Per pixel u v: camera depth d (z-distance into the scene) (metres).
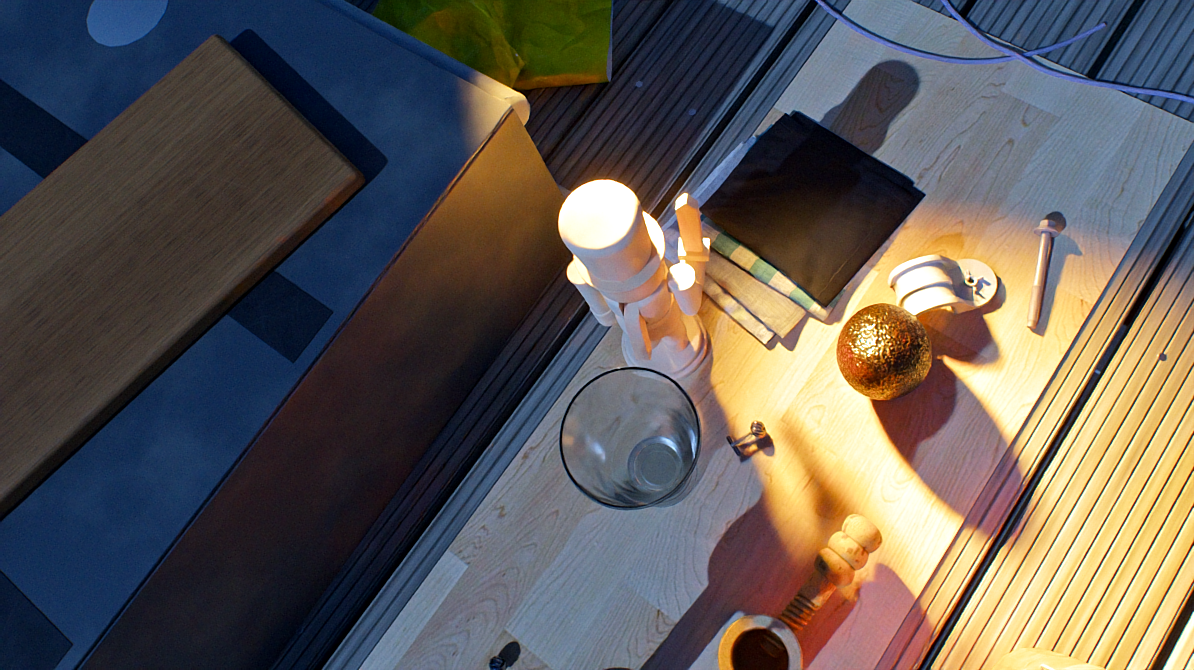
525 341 0.775
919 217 0.754
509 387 0.762
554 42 0.866
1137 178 0.734
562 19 0.881
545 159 0.851
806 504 0.686
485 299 0.705
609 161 0.826
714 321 0.751
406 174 0.597
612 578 0.690
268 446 0.562
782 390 0.720
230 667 0.657
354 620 0.728
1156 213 0.723
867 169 0.770
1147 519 0.644
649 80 0.850
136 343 0.564
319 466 0.623
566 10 0.887
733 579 0.675
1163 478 0.652
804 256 0.739
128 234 0.596
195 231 0.588
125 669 0.553
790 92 0.818
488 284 0.697
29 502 0.557
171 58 0.670
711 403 0.726
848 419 0.703
